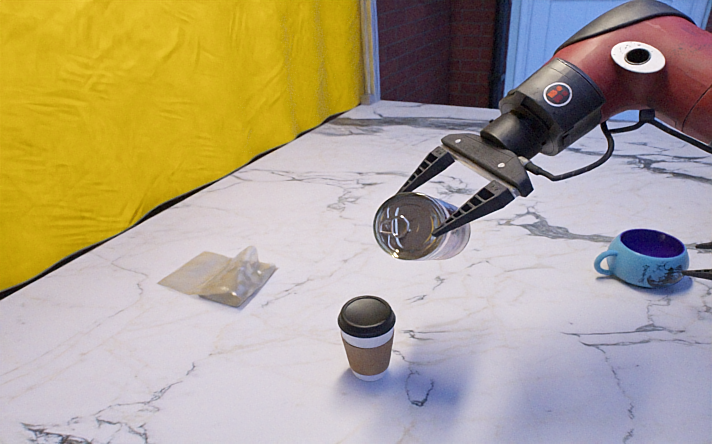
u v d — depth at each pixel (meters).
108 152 0.909
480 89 2.892
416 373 0.595
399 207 0.474
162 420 0.553
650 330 0.634
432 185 1.081
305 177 1.164
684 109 0.403
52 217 0.853
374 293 0.744
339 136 1.422
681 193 0.976
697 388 0.546
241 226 0.963
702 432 0.496
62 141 0.834
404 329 0.668
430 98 2.749
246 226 0.961
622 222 0.888
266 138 1.331
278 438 0.524
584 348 0.614
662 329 0.634
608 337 0.628
